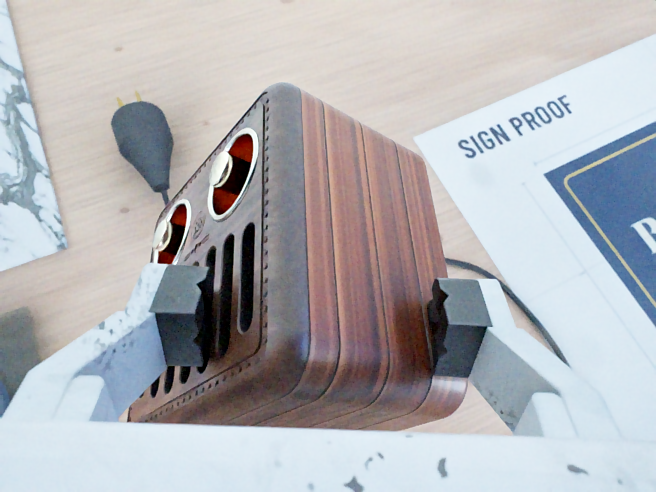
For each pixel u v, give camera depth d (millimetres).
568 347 317
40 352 304
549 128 378
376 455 74
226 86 381
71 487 67
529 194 356
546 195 356
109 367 98
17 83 371
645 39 413
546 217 350
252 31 402
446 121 377
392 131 372
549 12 421
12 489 66
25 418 83
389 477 71
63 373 90
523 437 79
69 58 385
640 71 401
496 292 116
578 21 419
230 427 77
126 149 326
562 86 392
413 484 70
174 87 379
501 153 368
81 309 315
